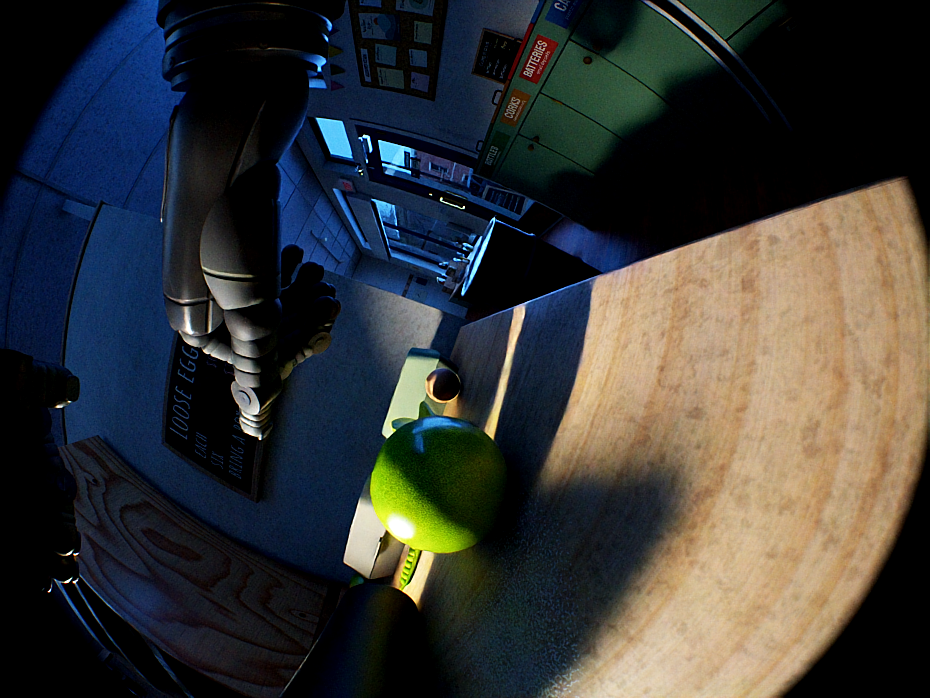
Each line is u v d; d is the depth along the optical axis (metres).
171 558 0.258
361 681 0.057
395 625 0.109
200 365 0.428
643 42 0.374
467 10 0.653
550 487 0.091
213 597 0.249
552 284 1.206
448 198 2.716
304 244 3.379
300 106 0.055
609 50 0.468
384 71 1.153
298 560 0.477
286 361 0.113
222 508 0.446
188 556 0.297
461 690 0.057
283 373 0.116
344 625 0.099
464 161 2.011
